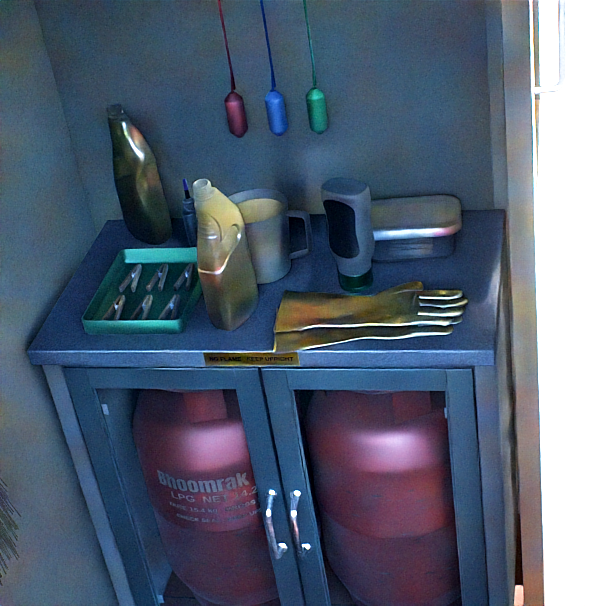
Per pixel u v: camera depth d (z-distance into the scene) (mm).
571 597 2256
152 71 2016
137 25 1971
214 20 1942
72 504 2118
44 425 2007
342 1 1884
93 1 1960
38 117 1994
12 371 1893
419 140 2002
